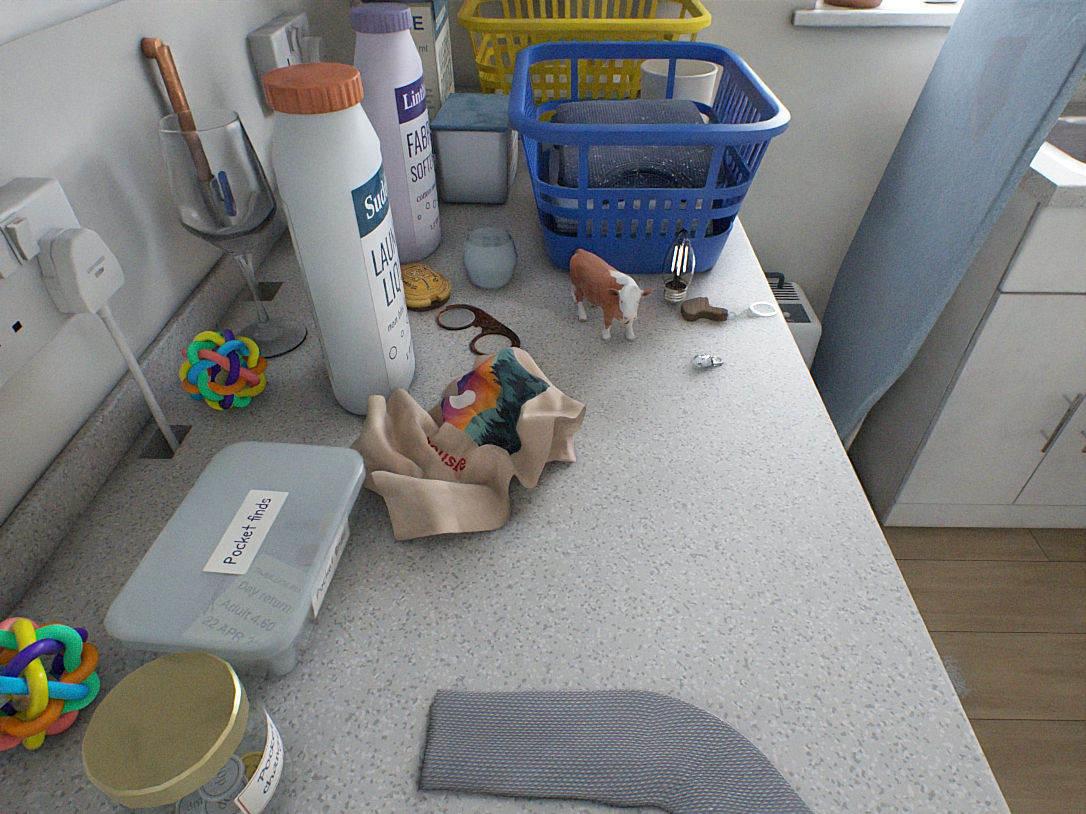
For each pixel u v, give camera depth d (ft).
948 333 4.592
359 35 2.313
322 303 1.779
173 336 2.135
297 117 1.571
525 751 1.276
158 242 2.121
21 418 1.587
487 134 2.978
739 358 2.264
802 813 1.198
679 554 1.643
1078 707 4.349
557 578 1.590
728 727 1.315
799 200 5.226
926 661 1.431
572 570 1.607
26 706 1.272
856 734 1.314
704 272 2.713
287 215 1.669
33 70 1.613
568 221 2.631
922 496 5.231
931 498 5.245
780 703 1.361
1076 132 4.479
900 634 1.479
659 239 2.551
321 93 1.534
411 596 1.551
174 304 2.212
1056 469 5.019
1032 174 3.764
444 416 1.826
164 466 1.871
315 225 1.622
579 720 1.320
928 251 4.110
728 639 1.469
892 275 4.472
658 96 3.350
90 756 0.978
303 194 1.577
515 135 3.323
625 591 1.562
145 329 2.059
